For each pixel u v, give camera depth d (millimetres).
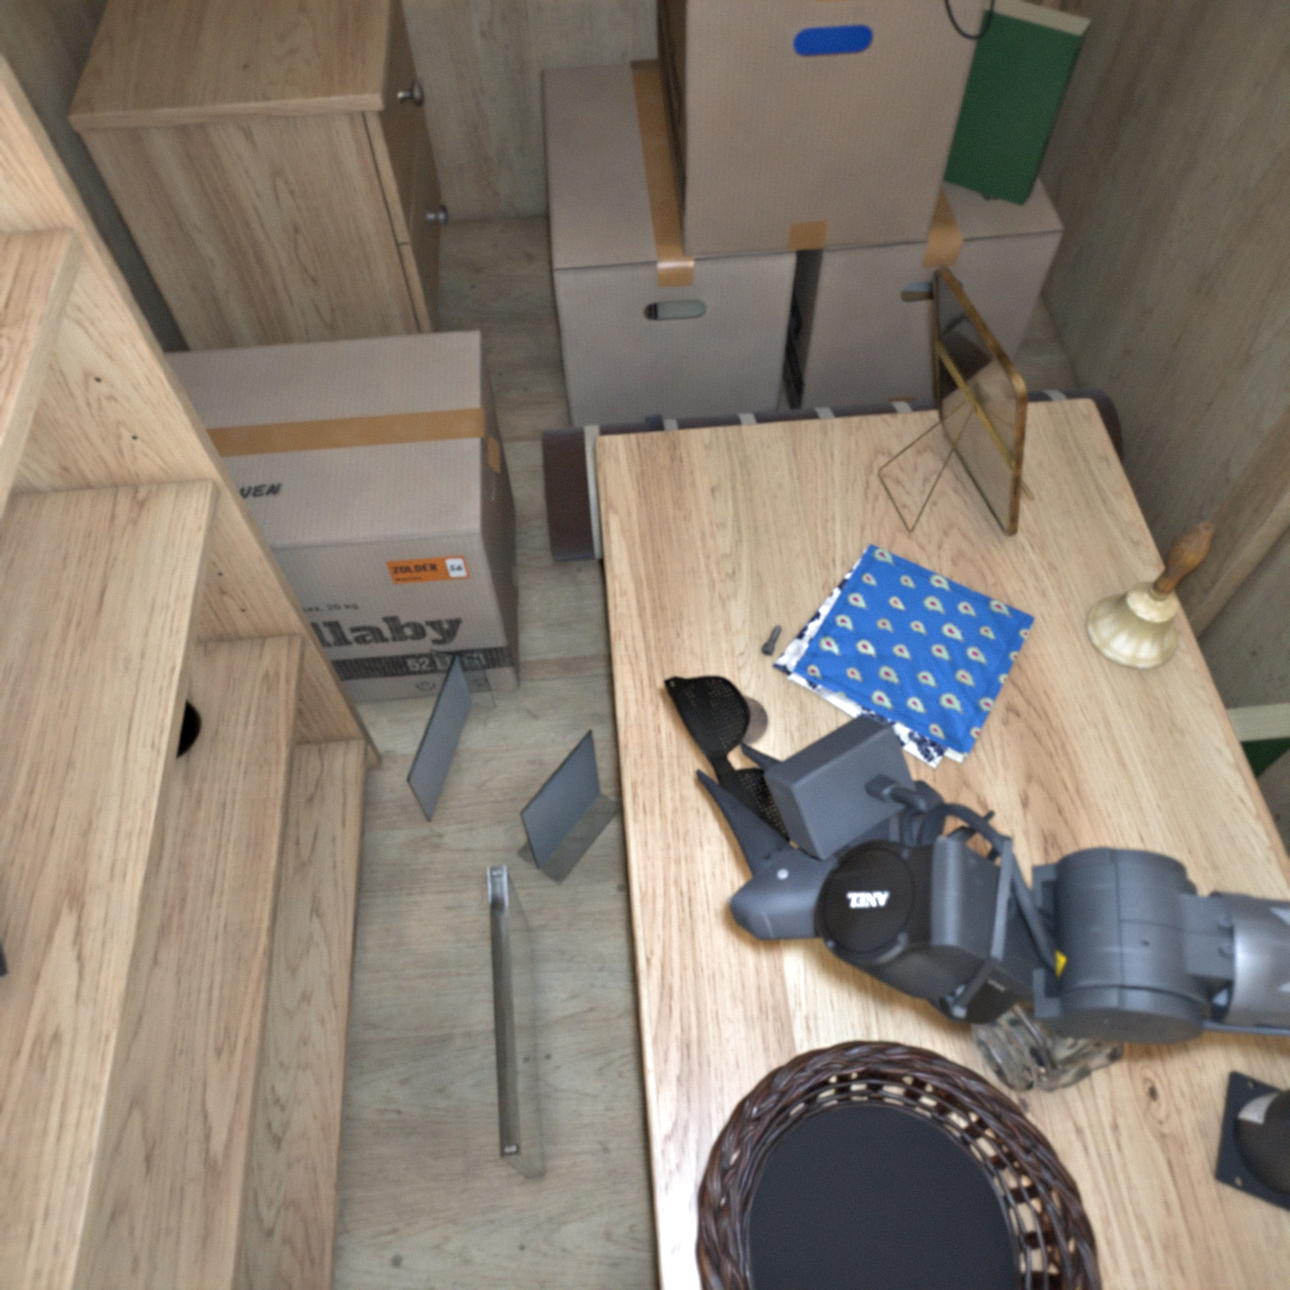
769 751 931
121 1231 824
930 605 1003
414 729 1436
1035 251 1430
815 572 1032
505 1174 1144
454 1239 1112
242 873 978
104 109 1261
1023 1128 694
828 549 1046
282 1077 1120
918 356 1575
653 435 1133
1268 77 1207
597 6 1701
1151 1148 756
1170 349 1458
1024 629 986
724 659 982
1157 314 1484
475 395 1271
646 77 1619
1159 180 1451
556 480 1423
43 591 844
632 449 1124
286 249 1449
